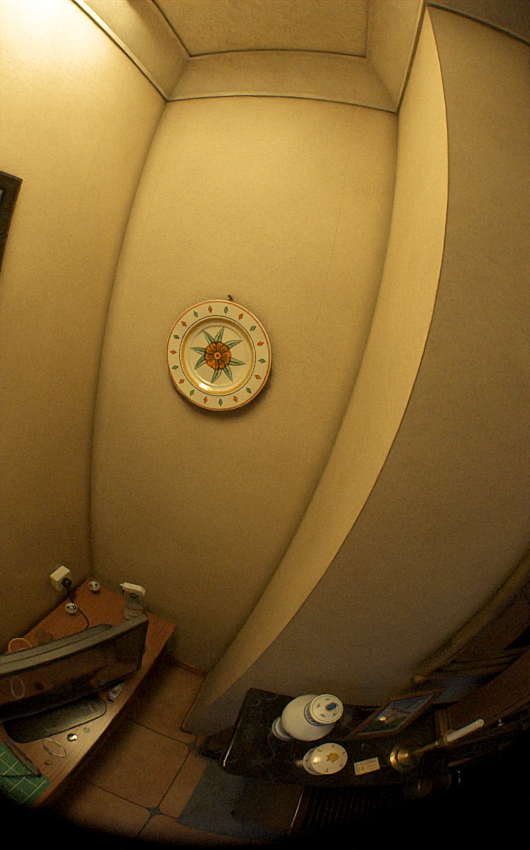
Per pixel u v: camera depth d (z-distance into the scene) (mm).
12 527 604
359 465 395
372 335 581
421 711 196
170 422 818
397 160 543
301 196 649
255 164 676
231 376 742
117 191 720
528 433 227
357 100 552
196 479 810
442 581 268
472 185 229
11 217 441
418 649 274
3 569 558
